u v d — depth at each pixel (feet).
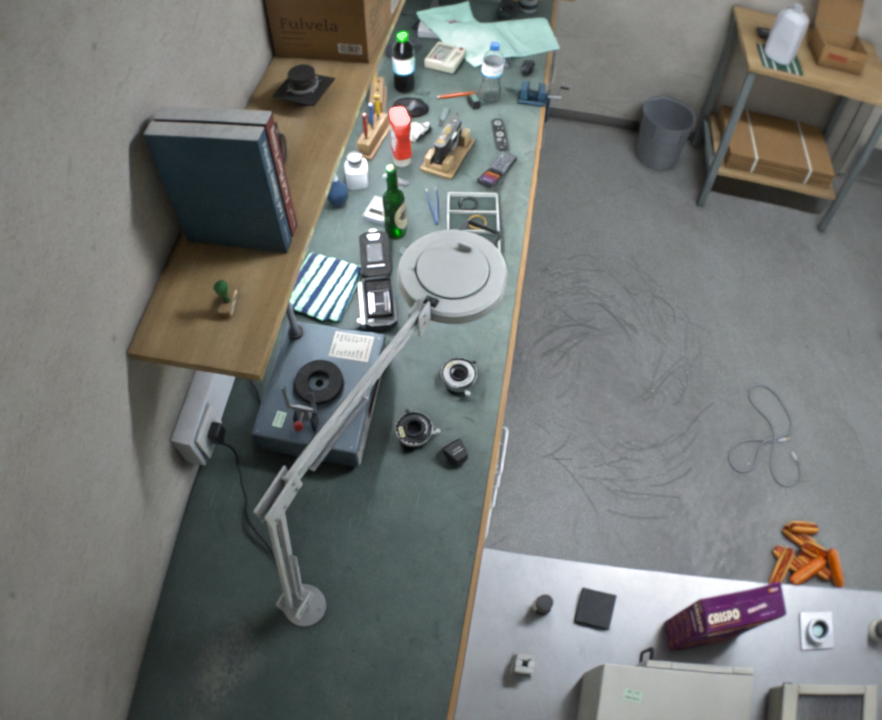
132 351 3.546
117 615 3.729
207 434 4.380
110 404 3.462
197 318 3.646
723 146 8.650
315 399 4.662
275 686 4.022
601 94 10.051
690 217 9.605
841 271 9.167
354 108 4.471
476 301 4.029
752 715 3.862
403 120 5.714
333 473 4.742
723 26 8.506
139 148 3.312
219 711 3.927
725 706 3.362
